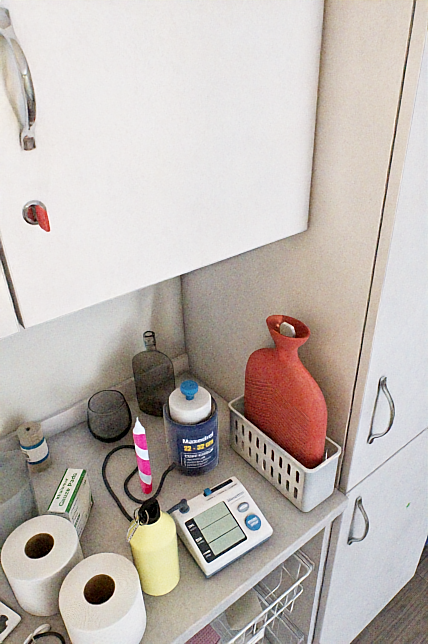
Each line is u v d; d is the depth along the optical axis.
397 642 1.515
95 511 0.908
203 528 0.816
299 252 0.801
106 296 0.579
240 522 0.832
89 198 0.516
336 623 1.258
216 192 0.620
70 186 0.498
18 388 0.987
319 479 0.861
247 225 0.678
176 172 0.571
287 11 0.576
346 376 0.815
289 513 0.894
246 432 0.957
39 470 0.989
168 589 0.767
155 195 0.565
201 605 0.755
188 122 0.554
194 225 0.619
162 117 0.531
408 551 1.428
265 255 0.872
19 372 0.974
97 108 0.483
